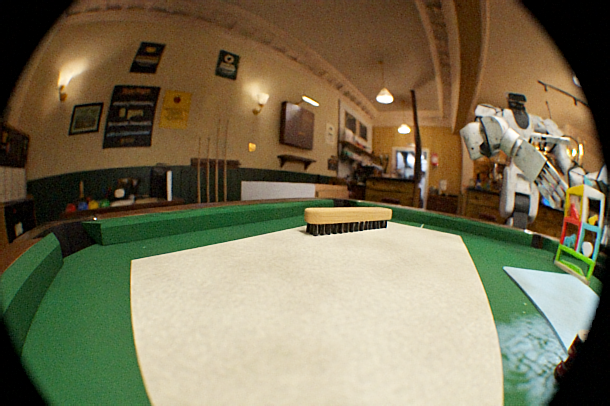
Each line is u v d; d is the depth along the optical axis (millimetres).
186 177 1557
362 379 65
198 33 1096
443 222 456
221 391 54
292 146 2529
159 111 1181
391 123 4181
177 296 121
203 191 1723
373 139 4671
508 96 301
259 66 1811
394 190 2831
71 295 66
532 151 139
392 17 978
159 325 85
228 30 1277
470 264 186
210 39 1231
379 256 235
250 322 109
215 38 1264
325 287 160
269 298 139
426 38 1104
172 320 94
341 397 55
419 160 2530
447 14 472
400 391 52
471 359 52
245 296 138
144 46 757
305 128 2509
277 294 146
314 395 57
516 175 414
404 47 1463
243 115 1864
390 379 61
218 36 1276
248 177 2102
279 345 91
